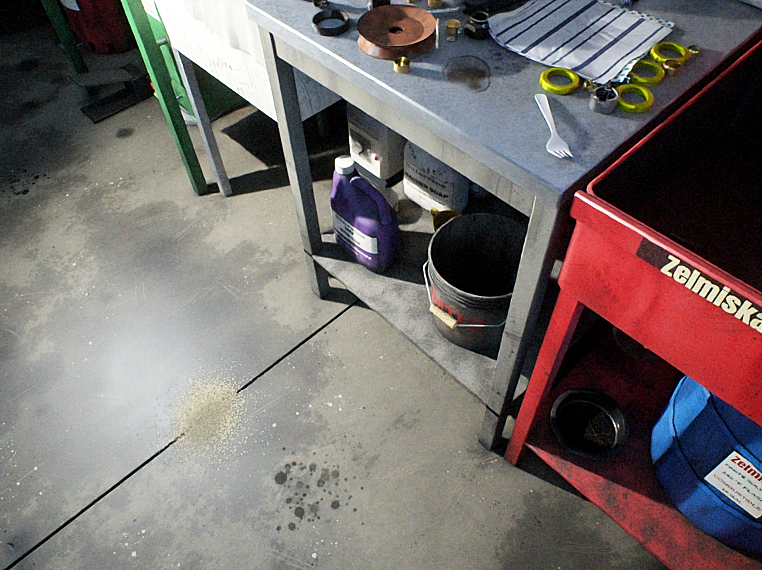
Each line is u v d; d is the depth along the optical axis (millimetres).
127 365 1674
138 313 1783
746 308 673
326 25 1037
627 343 995
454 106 888
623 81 915
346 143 2234
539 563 1334
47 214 2048
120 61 2612
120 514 1425
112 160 2211
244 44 1284
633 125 851
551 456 1327
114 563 1358
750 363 731
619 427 1338
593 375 1446
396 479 1458
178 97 1912
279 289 1824
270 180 2122
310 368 1653
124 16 2555
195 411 1582
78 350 1709
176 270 1880
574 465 1313
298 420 1559
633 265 782
